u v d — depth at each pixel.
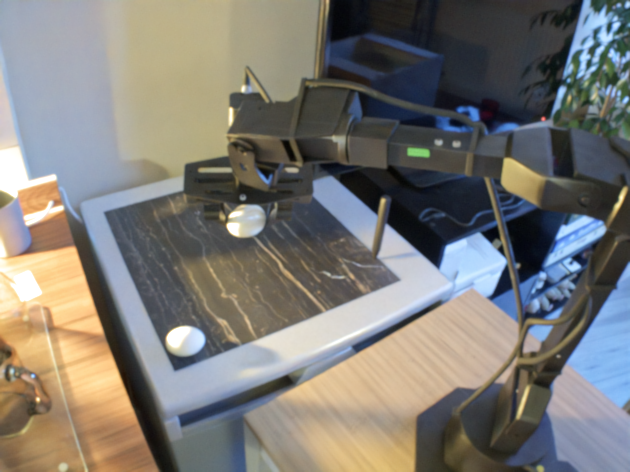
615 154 0.366
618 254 0.376
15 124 0.792
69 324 0.646
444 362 0.743
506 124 1.389
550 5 1.201
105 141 1.022
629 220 0.330
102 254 0.870
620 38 1.458
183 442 0.701
